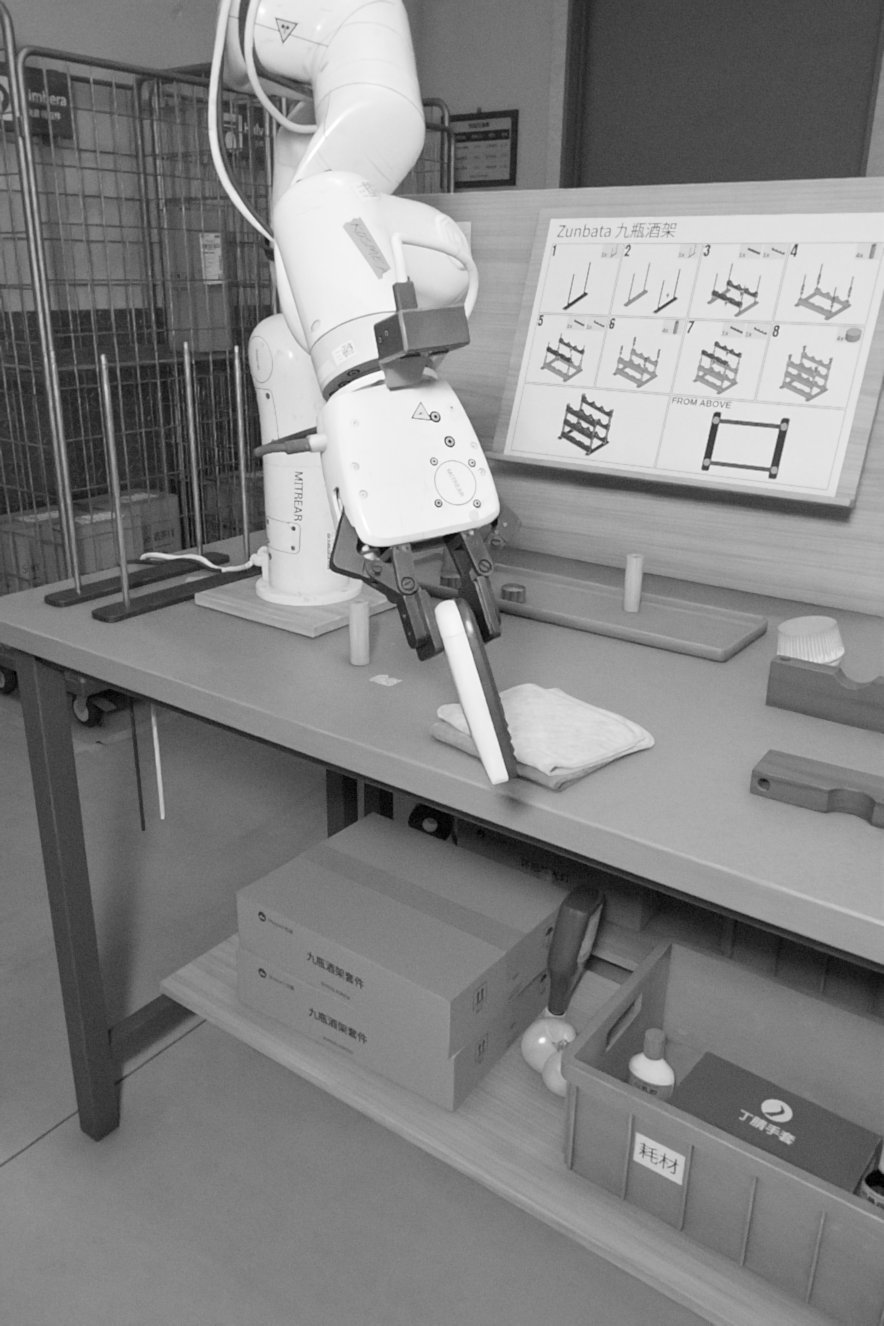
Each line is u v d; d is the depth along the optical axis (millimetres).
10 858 2180
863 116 3285
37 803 1306
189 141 3263
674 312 1211
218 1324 1225
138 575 1303
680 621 1171
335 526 661
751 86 3454
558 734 853
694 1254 1140
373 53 783
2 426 2960
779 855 709
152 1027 1522
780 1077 1347
